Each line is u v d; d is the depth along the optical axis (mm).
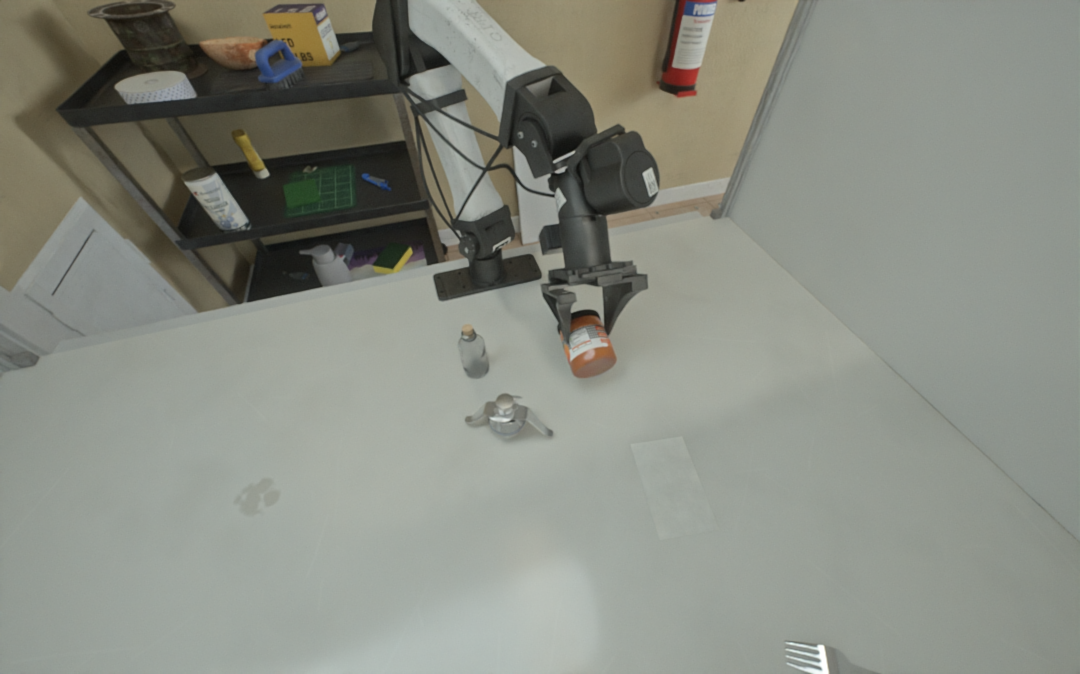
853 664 390
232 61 1040
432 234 1367
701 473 522
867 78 564
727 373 624
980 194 481
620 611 426
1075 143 402
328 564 450
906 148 540
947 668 399
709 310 710
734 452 541
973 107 467
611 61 1598
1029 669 400
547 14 1412
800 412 582
